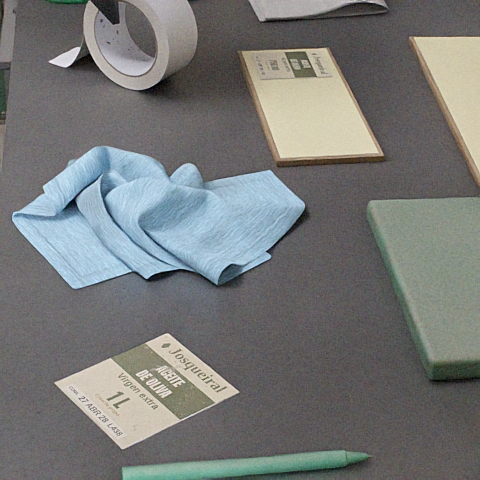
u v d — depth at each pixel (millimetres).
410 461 722
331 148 1030
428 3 1324
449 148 1049
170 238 884
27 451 722
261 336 820
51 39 1219
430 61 1182
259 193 973
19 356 796
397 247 883
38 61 1175
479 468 719
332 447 731
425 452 729
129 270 880
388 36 1246
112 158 947
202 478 703
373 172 1010
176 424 745
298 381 782
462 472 715
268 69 1155
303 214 952
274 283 873
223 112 1095
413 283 845
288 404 763
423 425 749
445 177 1006
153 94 1121
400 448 732
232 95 1124
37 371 784
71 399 761
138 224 889
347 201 970
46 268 882
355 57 1201
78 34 1231
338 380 784
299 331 826
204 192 911
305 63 1168
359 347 813
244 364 795
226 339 817
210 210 910
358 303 855
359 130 1058
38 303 846
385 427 747
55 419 746
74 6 1292
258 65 1161
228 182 987
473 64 1179
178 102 1109
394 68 1182
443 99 1114
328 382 782
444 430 746
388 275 885
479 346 787
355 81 1155
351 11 1289
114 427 739
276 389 775
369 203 936
